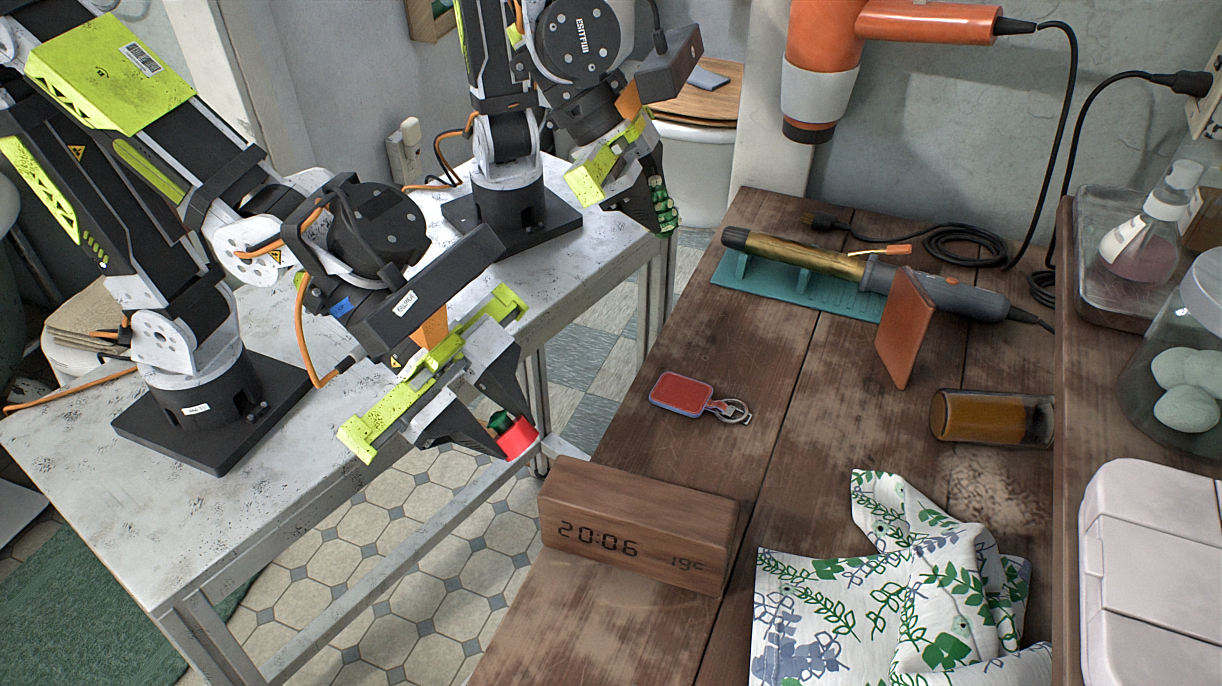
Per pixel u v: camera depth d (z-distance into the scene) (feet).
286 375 2.690
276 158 4.685
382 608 5.017
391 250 1.760
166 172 1.774
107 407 2.661
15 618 4.983
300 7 4.672
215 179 1.826
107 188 2.039
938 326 2.729
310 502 2.438
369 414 1.859
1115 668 1.089
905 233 3.137
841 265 2.807
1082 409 1.561
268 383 2.663
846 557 2.071
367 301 1.913
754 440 2.367
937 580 1.822
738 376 2.566
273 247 1.785
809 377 2.558
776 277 2.922
